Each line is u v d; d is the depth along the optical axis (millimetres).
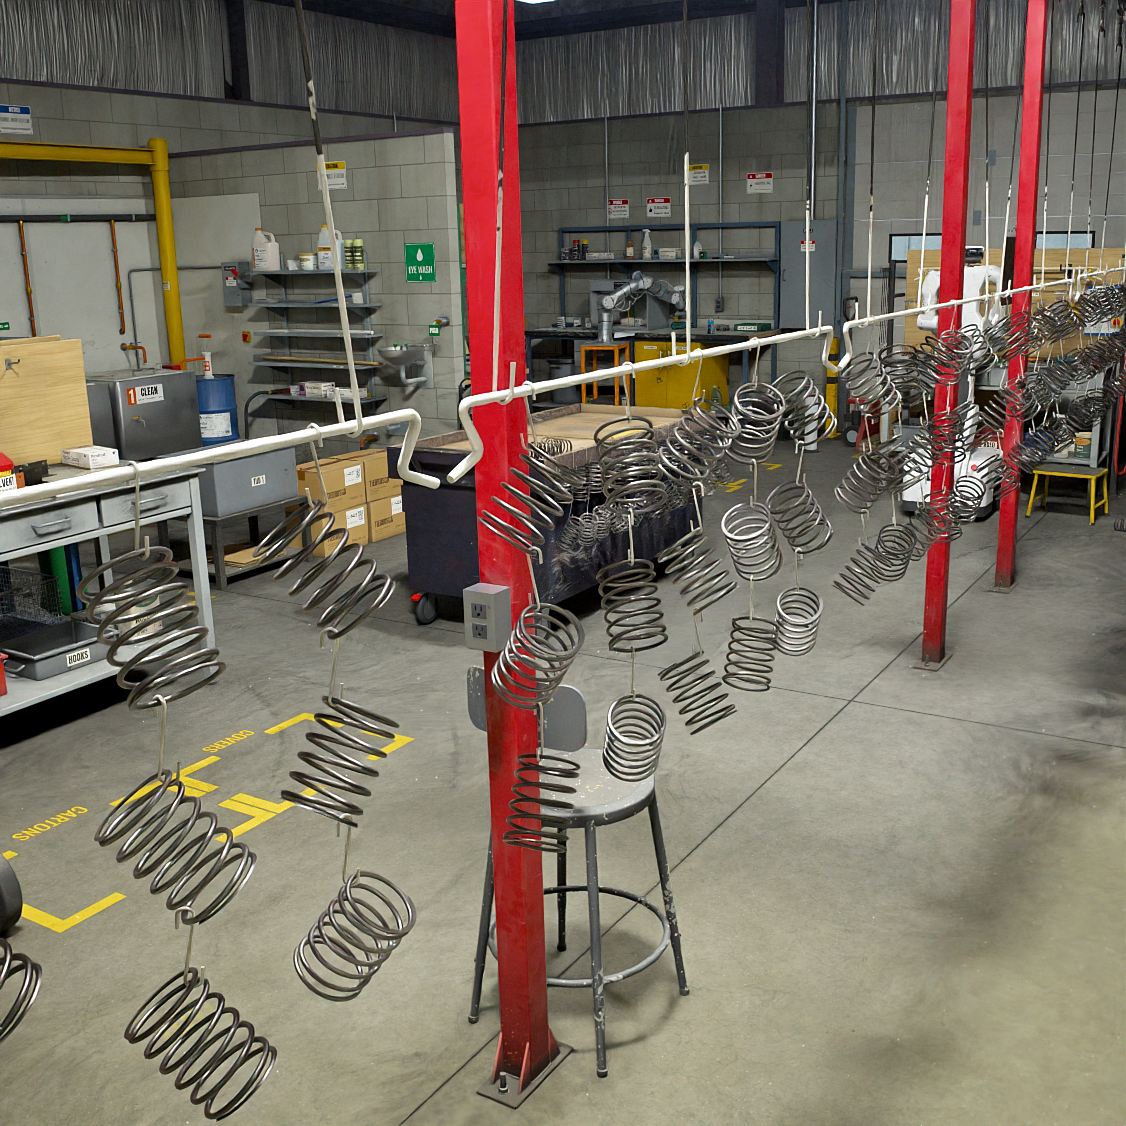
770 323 11217
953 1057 2662
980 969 2981
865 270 10655
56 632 4925
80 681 4573
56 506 4350
